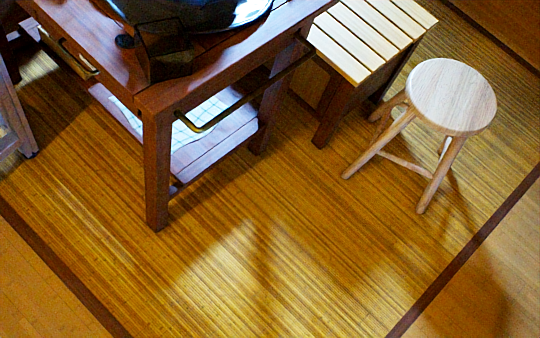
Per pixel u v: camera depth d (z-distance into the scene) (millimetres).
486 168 1946
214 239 1633
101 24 1016
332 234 1714
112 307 1490
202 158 1524
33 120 1697
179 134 1544
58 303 1468
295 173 1788
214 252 1615
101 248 1557
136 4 1035
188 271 1575
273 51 1235
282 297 1592
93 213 1599
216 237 1638
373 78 1661
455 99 1500
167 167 1269
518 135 2045
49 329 1434
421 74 1515
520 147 2020
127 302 1503
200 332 1504
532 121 2090
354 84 1469
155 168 1226
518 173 1963
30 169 1623
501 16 2328
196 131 1074
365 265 1688
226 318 1535
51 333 1431
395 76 1849
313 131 1877
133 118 1539
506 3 2372
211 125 1086
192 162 1514
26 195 1585
